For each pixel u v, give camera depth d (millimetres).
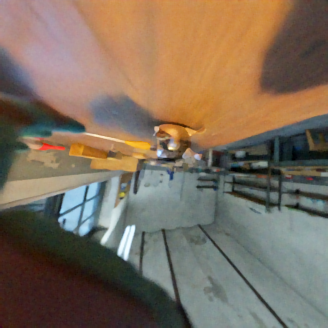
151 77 75
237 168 2591
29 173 321
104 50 59
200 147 285
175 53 58
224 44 52
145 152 457
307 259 1324
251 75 68
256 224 1970
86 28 50
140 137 231
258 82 72
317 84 70
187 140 127
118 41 54
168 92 88
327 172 1150
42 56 65
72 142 355
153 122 149
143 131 190
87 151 412
